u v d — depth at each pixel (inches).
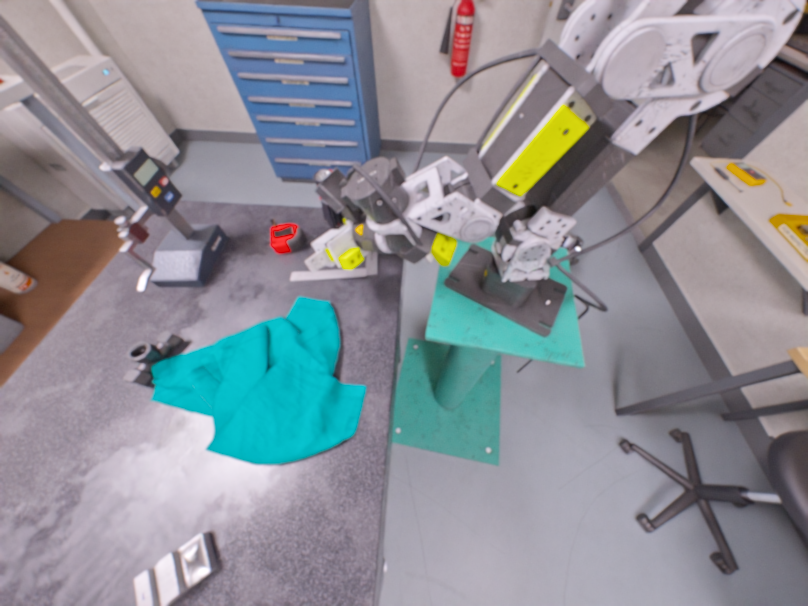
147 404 15.86
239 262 21.87
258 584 11.99
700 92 8.88
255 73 59.48
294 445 14.21
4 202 55.09
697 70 8.34
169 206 18.35
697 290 57.74
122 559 12.28
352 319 19.37
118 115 67.99
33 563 12.12
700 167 46.96
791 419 42.56
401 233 13.01
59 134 44.12
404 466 44.36
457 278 20.57
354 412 15.87
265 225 24.27
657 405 41.43
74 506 13.24
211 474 14.12
